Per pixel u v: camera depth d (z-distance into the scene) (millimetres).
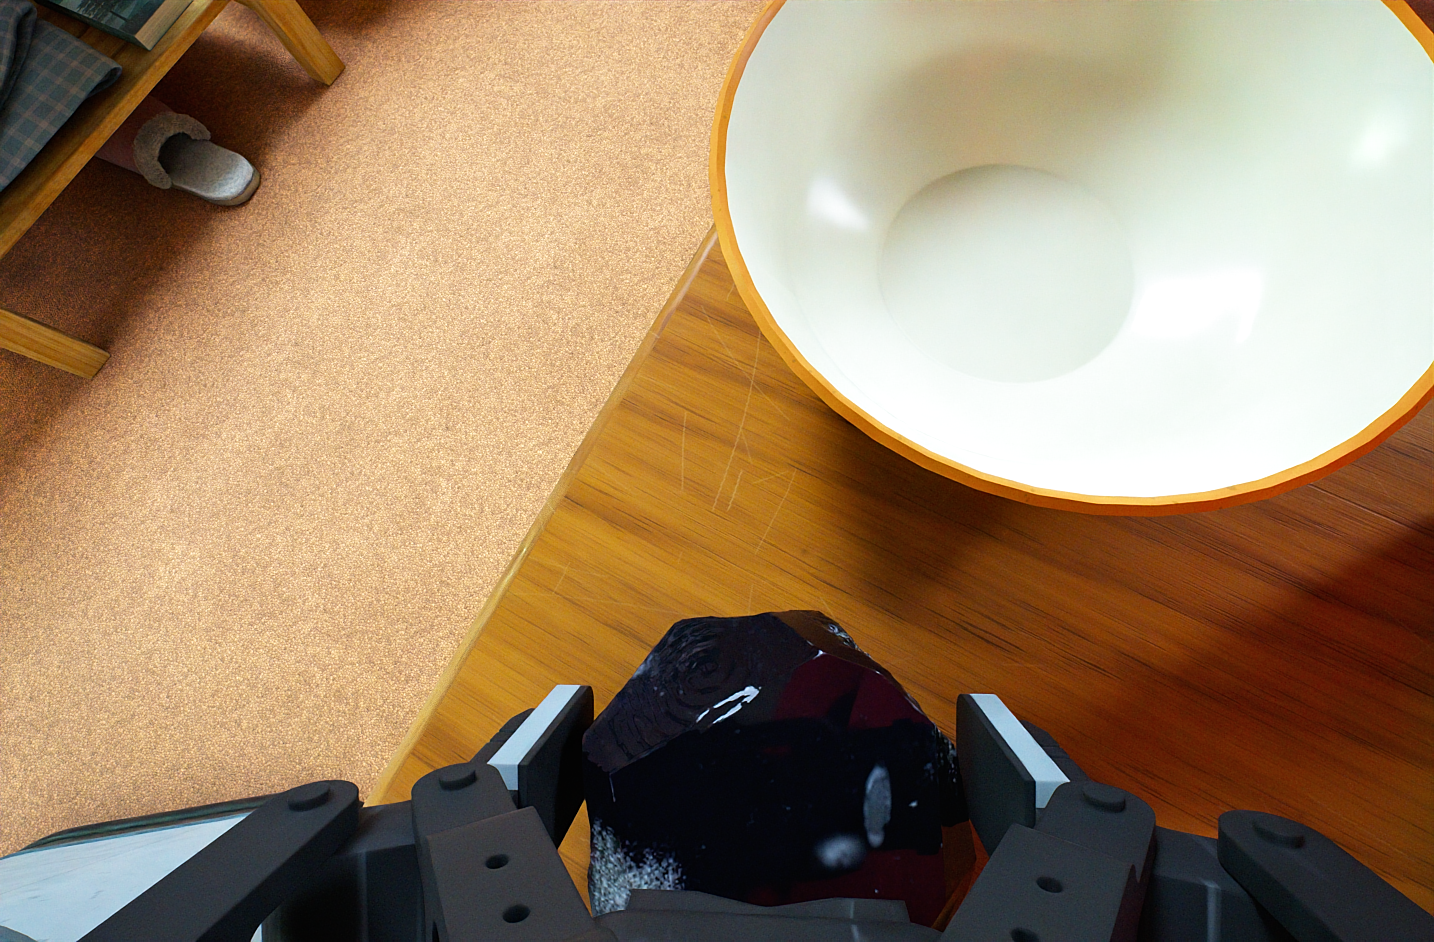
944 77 173
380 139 858
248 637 694
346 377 768
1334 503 156
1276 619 150
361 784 647
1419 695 144
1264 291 149
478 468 726
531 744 110
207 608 706
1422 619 148
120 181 871
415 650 678
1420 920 68
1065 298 167
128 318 812
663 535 165
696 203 796
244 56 914
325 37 912
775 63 146
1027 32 168
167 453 759
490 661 160
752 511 165
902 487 164
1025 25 166
